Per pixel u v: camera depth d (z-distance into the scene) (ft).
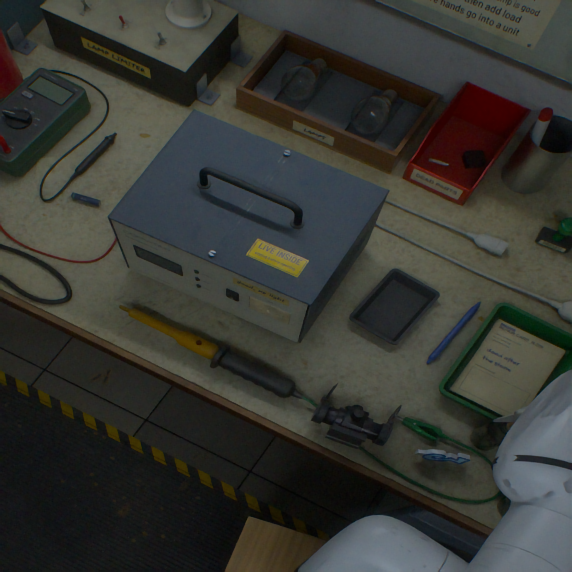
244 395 2.845
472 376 2.866
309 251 2.482
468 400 2.868
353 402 2.854
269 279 2.447
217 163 2.564
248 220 2.506
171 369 2.863
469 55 2.991
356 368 2.894
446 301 2.991
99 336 2.889
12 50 3.249
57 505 5.527
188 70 2.975
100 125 3.150
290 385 2.762
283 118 3.116
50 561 5.410
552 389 1.909
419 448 2.813
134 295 2.944
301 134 3.169
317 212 2.525
